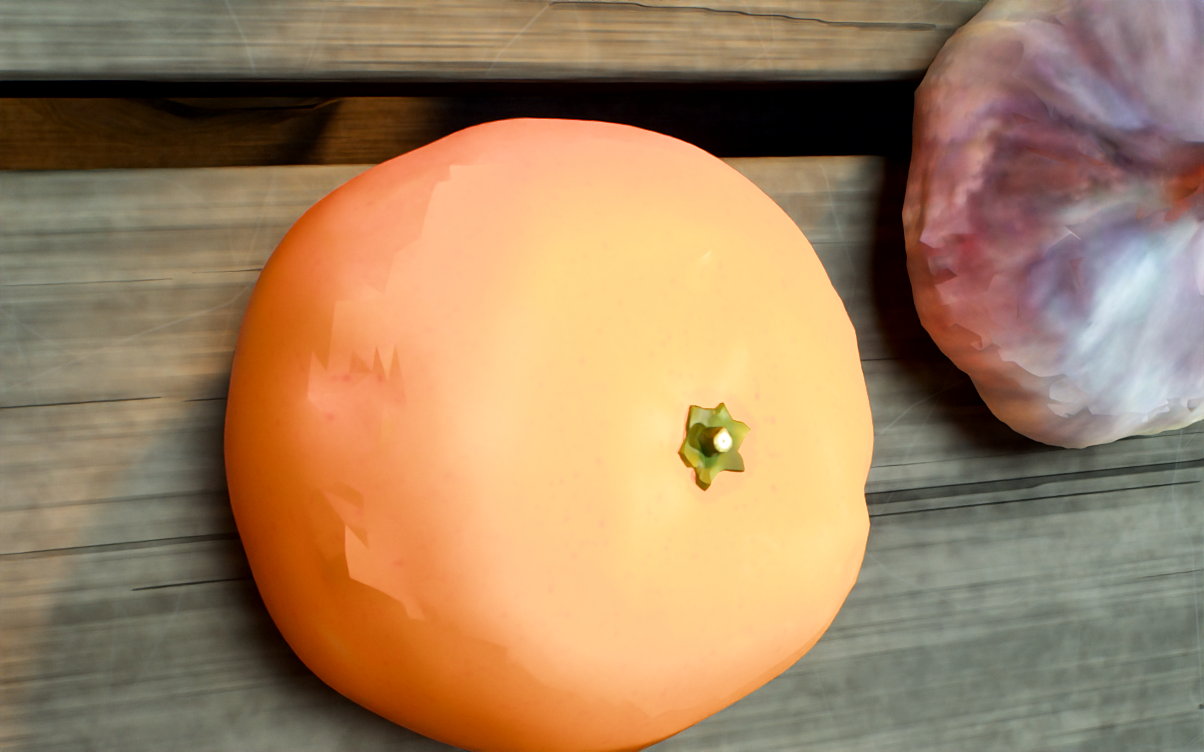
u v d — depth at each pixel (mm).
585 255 189
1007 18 232
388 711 200
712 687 205
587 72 235
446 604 186
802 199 248
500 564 186
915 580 262
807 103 711
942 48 237
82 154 606
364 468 183
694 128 693
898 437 258
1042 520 270
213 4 214
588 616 191
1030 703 273
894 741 264
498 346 183
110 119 609
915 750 265
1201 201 214
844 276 252
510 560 186
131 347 215
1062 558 272
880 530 259
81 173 211
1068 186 222
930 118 234
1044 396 236
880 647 261
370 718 232
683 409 195
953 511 263
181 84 217
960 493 263
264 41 217
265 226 219
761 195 210
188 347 217
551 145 197
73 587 215
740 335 199
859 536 212
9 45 206
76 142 605
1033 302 225
